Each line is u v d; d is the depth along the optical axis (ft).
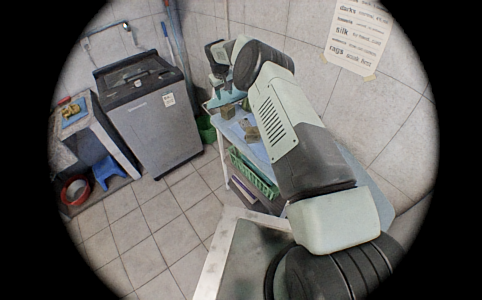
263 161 2.404
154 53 4.561
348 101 2.248
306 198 0.602
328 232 0.510
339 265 0.471
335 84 2.278
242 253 1.031
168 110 4.110
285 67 1.028
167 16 4.544
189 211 4.679
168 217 4.559
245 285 0.914
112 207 4.694
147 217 4.543
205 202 4.853
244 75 1.023
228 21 3.261
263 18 2.620
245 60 1.028
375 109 2.003
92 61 3.895
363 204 0.543
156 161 4.771
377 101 1.938
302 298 0.482
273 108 0.819
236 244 1.067
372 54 1.722
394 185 2.226
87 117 3.371
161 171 5.120
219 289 0.904
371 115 2.081
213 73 2.118
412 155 1.852
